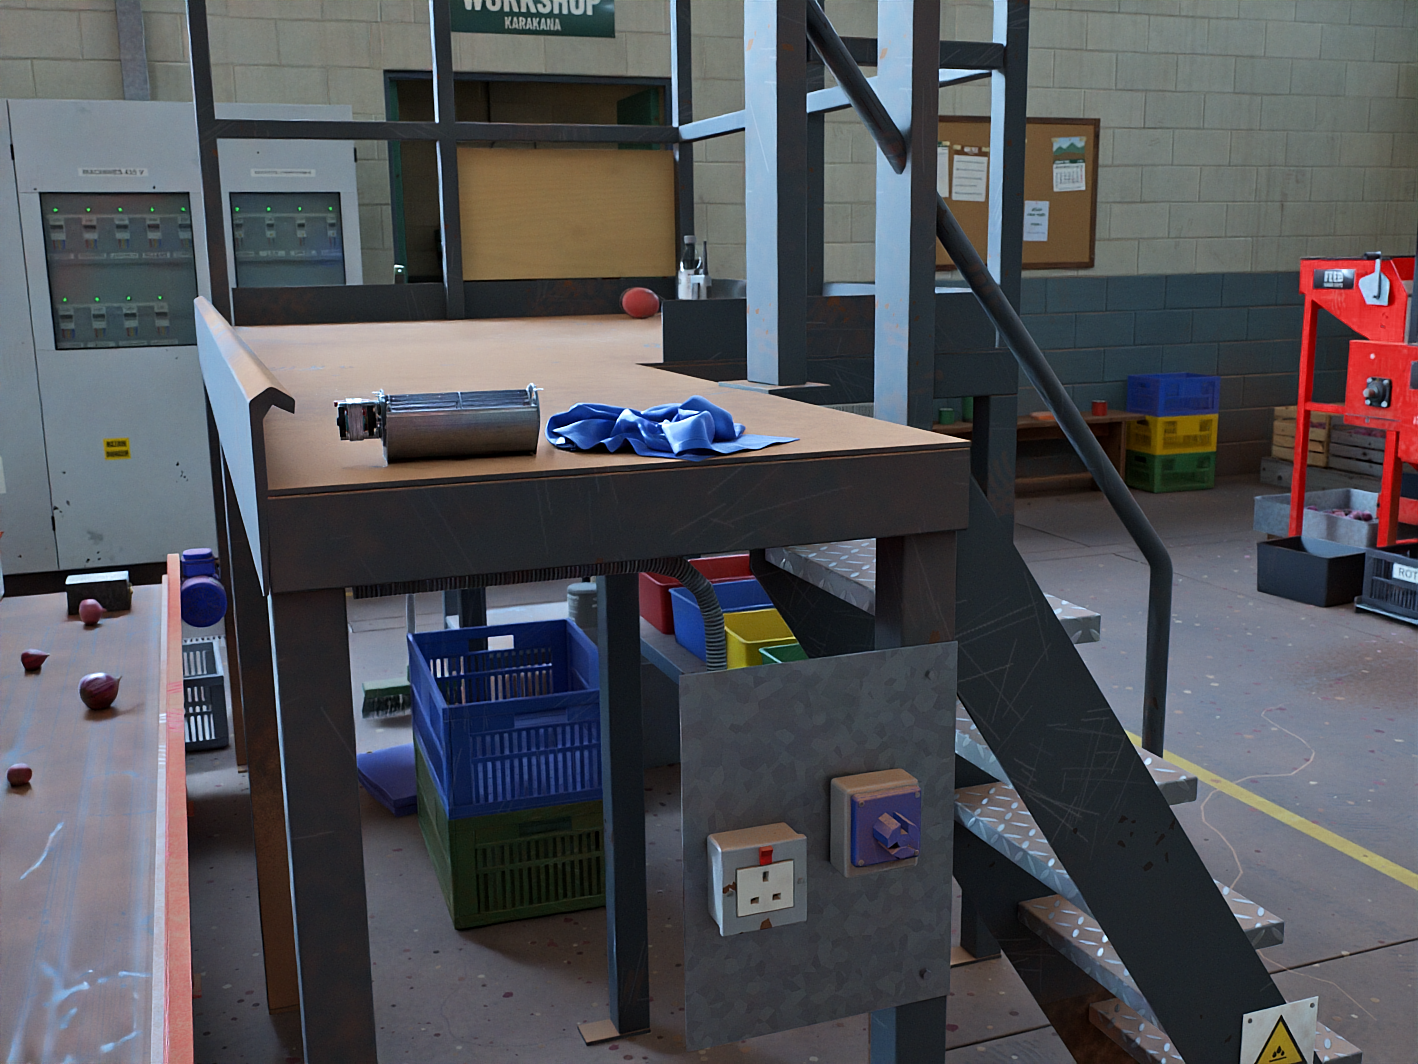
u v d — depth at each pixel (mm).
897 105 1867
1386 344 5397
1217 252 8138
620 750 2410
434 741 3024
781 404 1658
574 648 3439
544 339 2951
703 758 1307
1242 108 8014
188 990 1587
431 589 1225
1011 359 2537
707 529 1248
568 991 2679
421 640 3373
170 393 5908
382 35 6337
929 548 1355
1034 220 7661
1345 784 3640
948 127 7381
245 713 2493
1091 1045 2250
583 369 2189
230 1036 2542
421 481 1152
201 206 5816
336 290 3780
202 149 3564
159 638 3319
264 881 2561
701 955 1346
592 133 3901
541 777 3068
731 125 3612
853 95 1828
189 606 3644
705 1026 1362
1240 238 8179
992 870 2117
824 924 1388
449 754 2836
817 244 3254
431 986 2705
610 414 1337
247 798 3657
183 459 5975
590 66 6685
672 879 3149
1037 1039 2494
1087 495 7871
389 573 1156
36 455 5774
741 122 3548
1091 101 7665
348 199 6013
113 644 3274
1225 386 8334
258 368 1275
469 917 2916
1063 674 1463
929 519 1326
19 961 1802
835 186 7234
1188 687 4452
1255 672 4596
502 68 6545
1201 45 7842
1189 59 7832
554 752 2908
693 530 1244
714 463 1239
